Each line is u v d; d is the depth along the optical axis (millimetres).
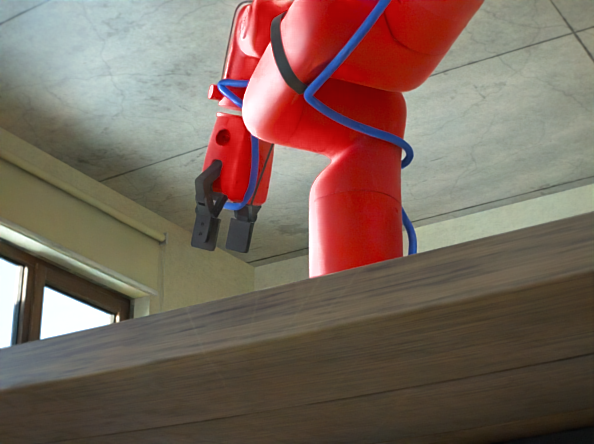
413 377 929
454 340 837
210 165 1312
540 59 4301
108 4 3947
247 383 944
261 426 1090
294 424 1082
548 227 739
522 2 3943
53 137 4878
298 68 1054
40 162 4966
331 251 1075
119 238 5312
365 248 1068
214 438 1141
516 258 745
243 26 1257
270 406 1016
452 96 4575
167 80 4448
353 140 1135
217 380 935
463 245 771
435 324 801
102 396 988
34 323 4844
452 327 808
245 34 1253
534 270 734
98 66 4339
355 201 1088
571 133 4863
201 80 4452
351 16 1031
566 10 3983
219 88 1324
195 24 4081
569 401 1018
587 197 5326
